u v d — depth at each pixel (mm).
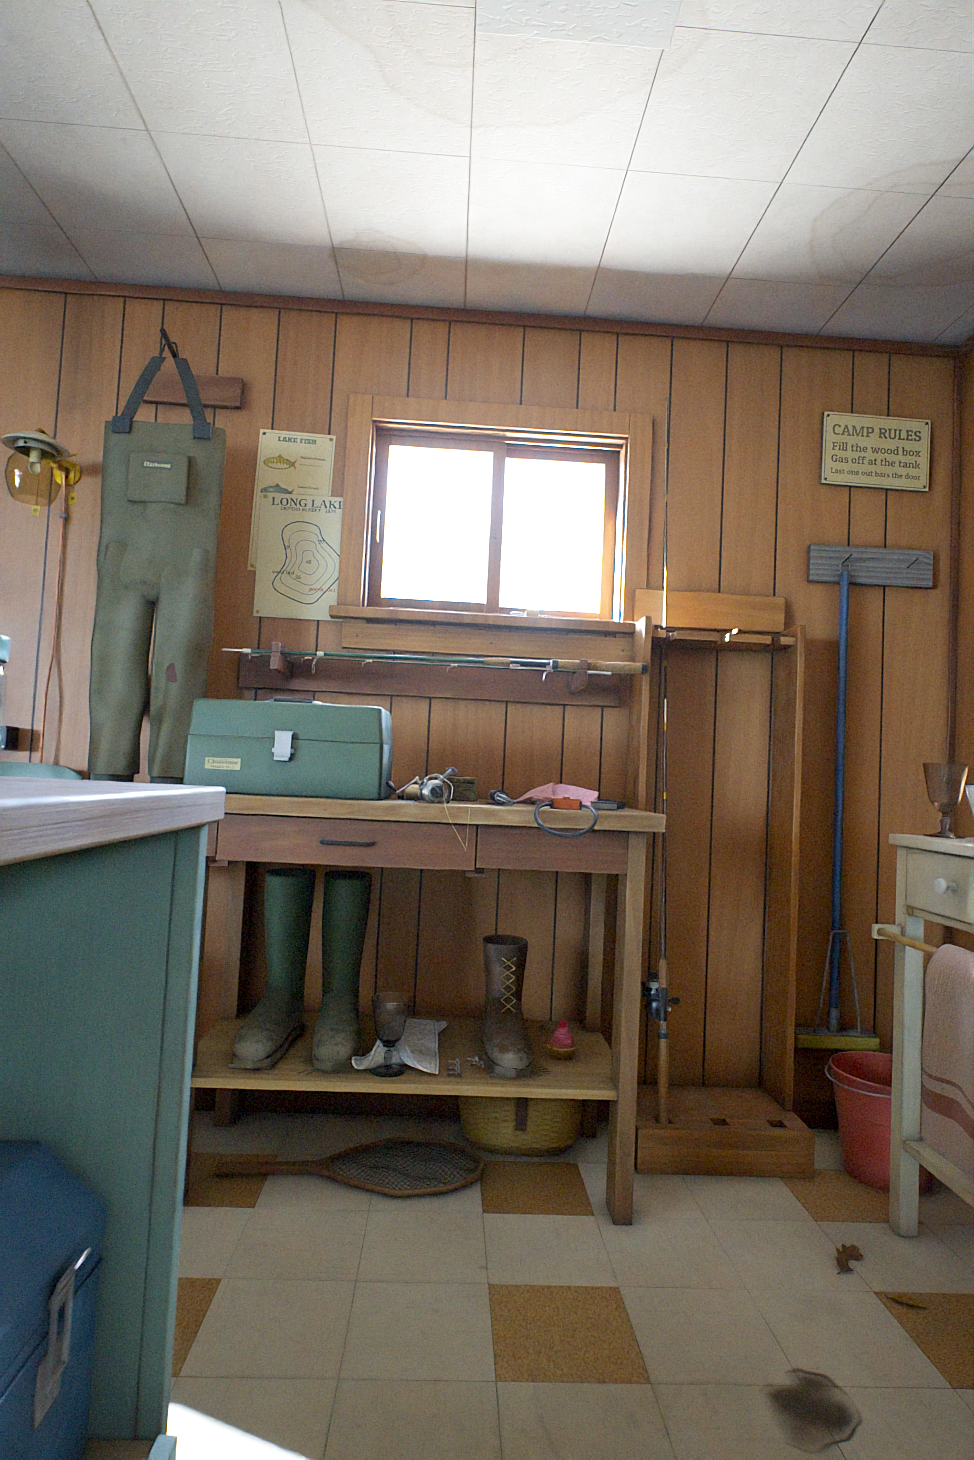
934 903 1567
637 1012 1645
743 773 2181
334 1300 1352
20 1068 617
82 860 627
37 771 2021
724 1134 1854
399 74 1473
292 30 1396
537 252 1951
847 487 2235
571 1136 1911
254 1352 1223
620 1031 1646
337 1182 1739
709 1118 1926
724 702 2189
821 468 2224
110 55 1462
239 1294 1355
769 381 2240
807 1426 1131
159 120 1605
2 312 2150
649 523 2204
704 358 2234
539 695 2142
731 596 2176
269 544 2145
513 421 2185
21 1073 617
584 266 1996
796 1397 1184
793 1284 1457
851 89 1459
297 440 2168
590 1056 1844
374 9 1350
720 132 1568
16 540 2122
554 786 1936
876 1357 1278
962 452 2239
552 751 2160
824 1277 1482
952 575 2227
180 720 1918
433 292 2133
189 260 2048
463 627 2166
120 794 446
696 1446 1088
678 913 2154
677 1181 1816
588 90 1488
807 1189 1808
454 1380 1186
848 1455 1086
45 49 1457
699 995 2146
